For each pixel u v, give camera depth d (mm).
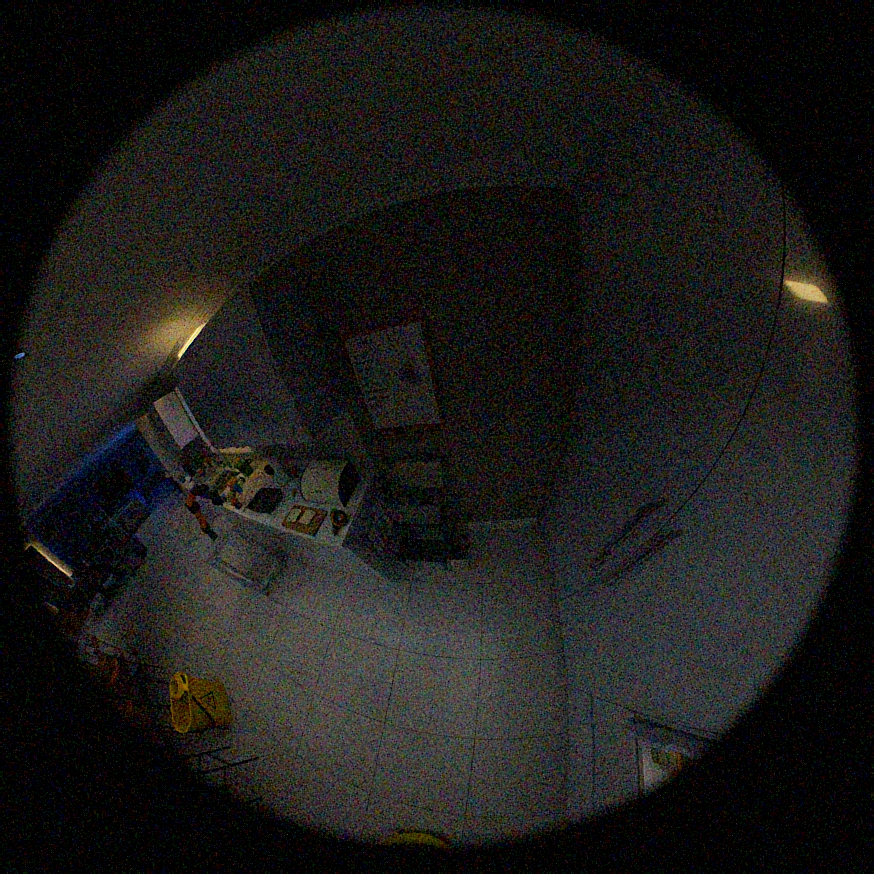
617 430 565
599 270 460
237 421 856
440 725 397
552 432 1052
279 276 705
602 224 335
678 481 282
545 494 1366
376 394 1044
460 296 738
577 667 440
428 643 938
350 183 381
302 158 190
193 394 800
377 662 815
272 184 233
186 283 389
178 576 1049
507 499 1436
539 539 1486
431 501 1466
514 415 1025
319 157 212
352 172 326
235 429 902
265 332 565
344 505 1112
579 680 368
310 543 1067
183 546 1519
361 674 722
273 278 709
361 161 285
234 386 715
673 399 301
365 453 1315
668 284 221
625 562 436
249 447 1683
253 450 1560
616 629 344
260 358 618
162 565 1073
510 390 950
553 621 884
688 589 157
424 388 993
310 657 781
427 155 309
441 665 785
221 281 592
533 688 519
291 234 545
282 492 1304
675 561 231
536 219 496
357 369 972
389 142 228
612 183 204
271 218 389
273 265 666
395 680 698
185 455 1811
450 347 871
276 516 1091
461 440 1162
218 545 930
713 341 153
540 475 1255
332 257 665
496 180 416
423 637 981
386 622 1097
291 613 1097
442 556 1347
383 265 686
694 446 238
